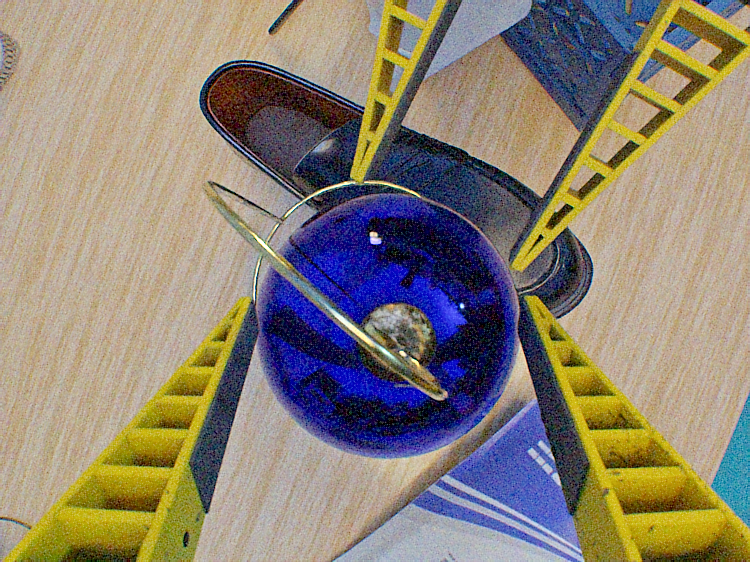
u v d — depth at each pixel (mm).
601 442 128
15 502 455
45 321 456
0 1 467
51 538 109
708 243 420
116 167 454
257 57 448
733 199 420
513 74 434
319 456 438
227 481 443
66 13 461
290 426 440
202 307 447
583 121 408
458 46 338
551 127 431
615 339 424
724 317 418
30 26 464
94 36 459
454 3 161
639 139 153
